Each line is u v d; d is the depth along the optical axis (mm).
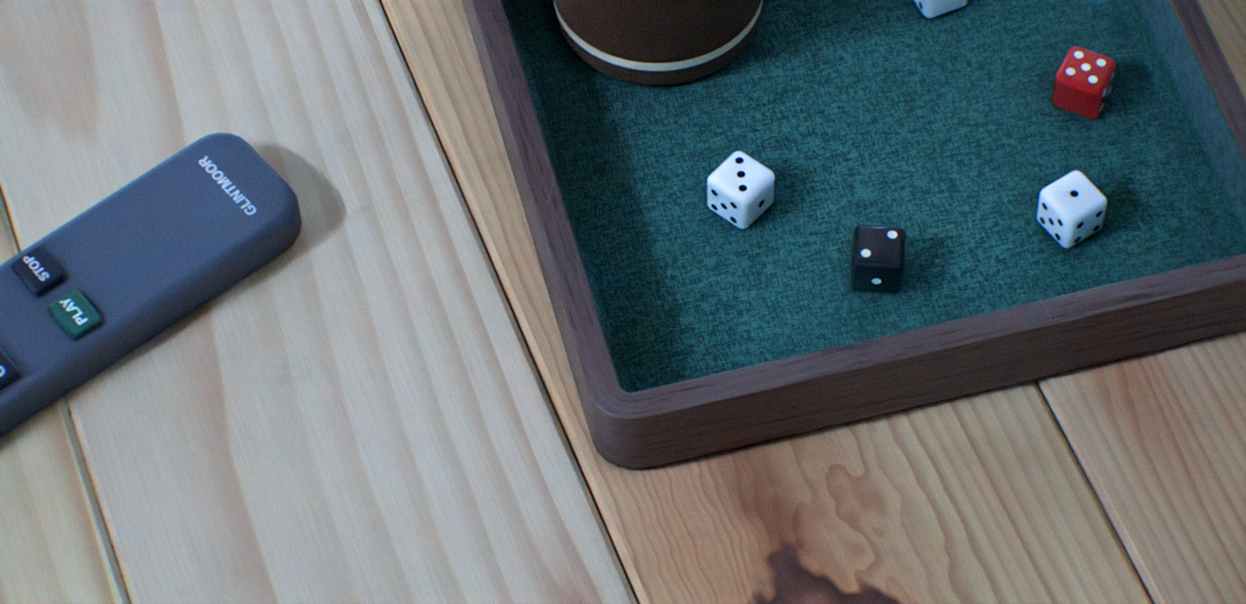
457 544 873
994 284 911
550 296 911
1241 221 917
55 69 977
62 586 867
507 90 924
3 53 982
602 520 882
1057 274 913
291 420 898
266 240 919
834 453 887
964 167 937
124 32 985
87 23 988
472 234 935
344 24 985
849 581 863
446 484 884
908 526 872
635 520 876
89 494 885
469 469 887
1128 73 957
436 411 899
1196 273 879
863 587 861
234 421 898
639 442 868
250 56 978
